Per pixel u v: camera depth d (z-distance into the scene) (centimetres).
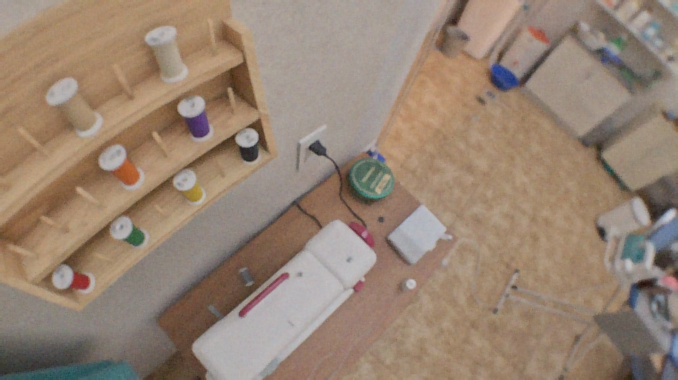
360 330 71.5
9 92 12.3
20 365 29.3
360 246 51.1
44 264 19.3
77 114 16.4
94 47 15.9
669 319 71.5
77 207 22.5
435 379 132.4
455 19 302.9
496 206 190.4
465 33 253.6
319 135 63.5
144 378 103.3
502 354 143.0
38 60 12.8
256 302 40.6
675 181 200.3
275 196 73.5
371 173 87.6
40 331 30.3
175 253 52.6
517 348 145.7
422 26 59.7
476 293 158.5
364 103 71.4
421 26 59.4
